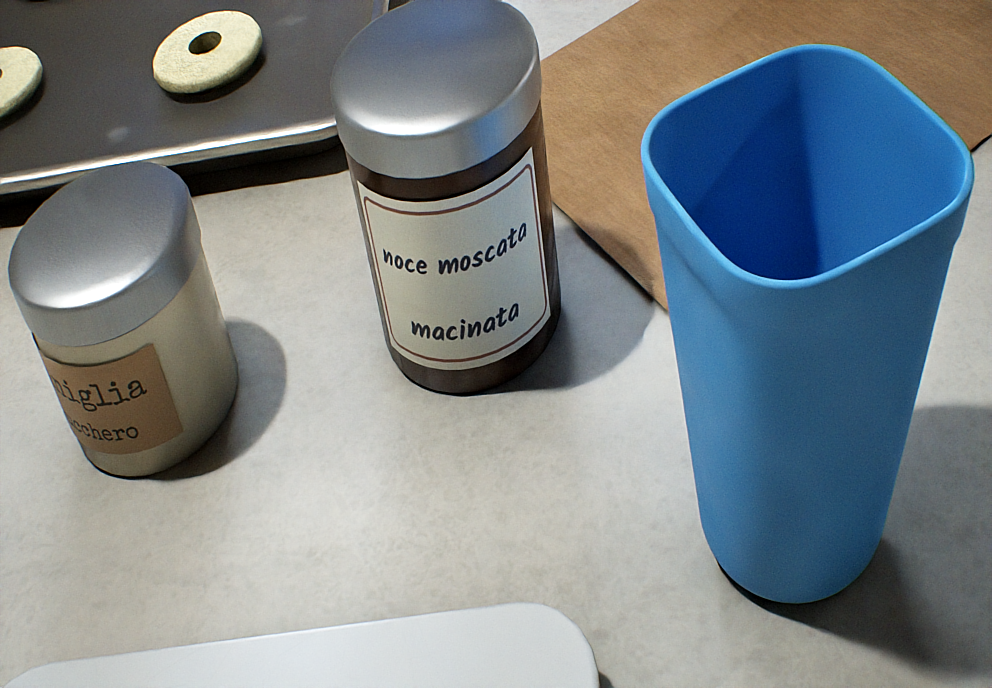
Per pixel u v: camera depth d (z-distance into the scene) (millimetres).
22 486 382
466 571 334
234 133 459
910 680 291
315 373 394
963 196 243
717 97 282
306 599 336
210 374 375
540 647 292
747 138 291
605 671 307
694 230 249
